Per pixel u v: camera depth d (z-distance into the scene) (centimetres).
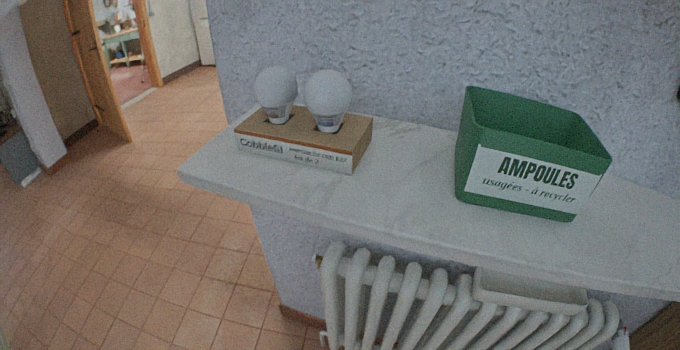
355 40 41.0
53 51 189.2
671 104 24.0
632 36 22.9
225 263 142.1
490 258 25.8
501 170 26.6
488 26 32.6
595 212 29.2
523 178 26.3
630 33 22.9
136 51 537.7
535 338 51.9
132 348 98.8
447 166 36.7
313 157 35.5
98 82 216.3
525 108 32.2
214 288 130.0
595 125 33.3
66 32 196.3
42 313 97.9
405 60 40.3
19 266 117.5
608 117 31.5
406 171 35.8
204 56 408.2
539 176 25.4
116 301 116.4
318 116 34.1
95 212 166.4
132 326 107.7
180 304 121.1
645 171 32.2
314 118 35.4
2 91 173.2
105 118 260.3
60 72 207.4
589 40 27.0
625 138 31.6
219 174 35.5
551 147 23.1
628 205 29.8
